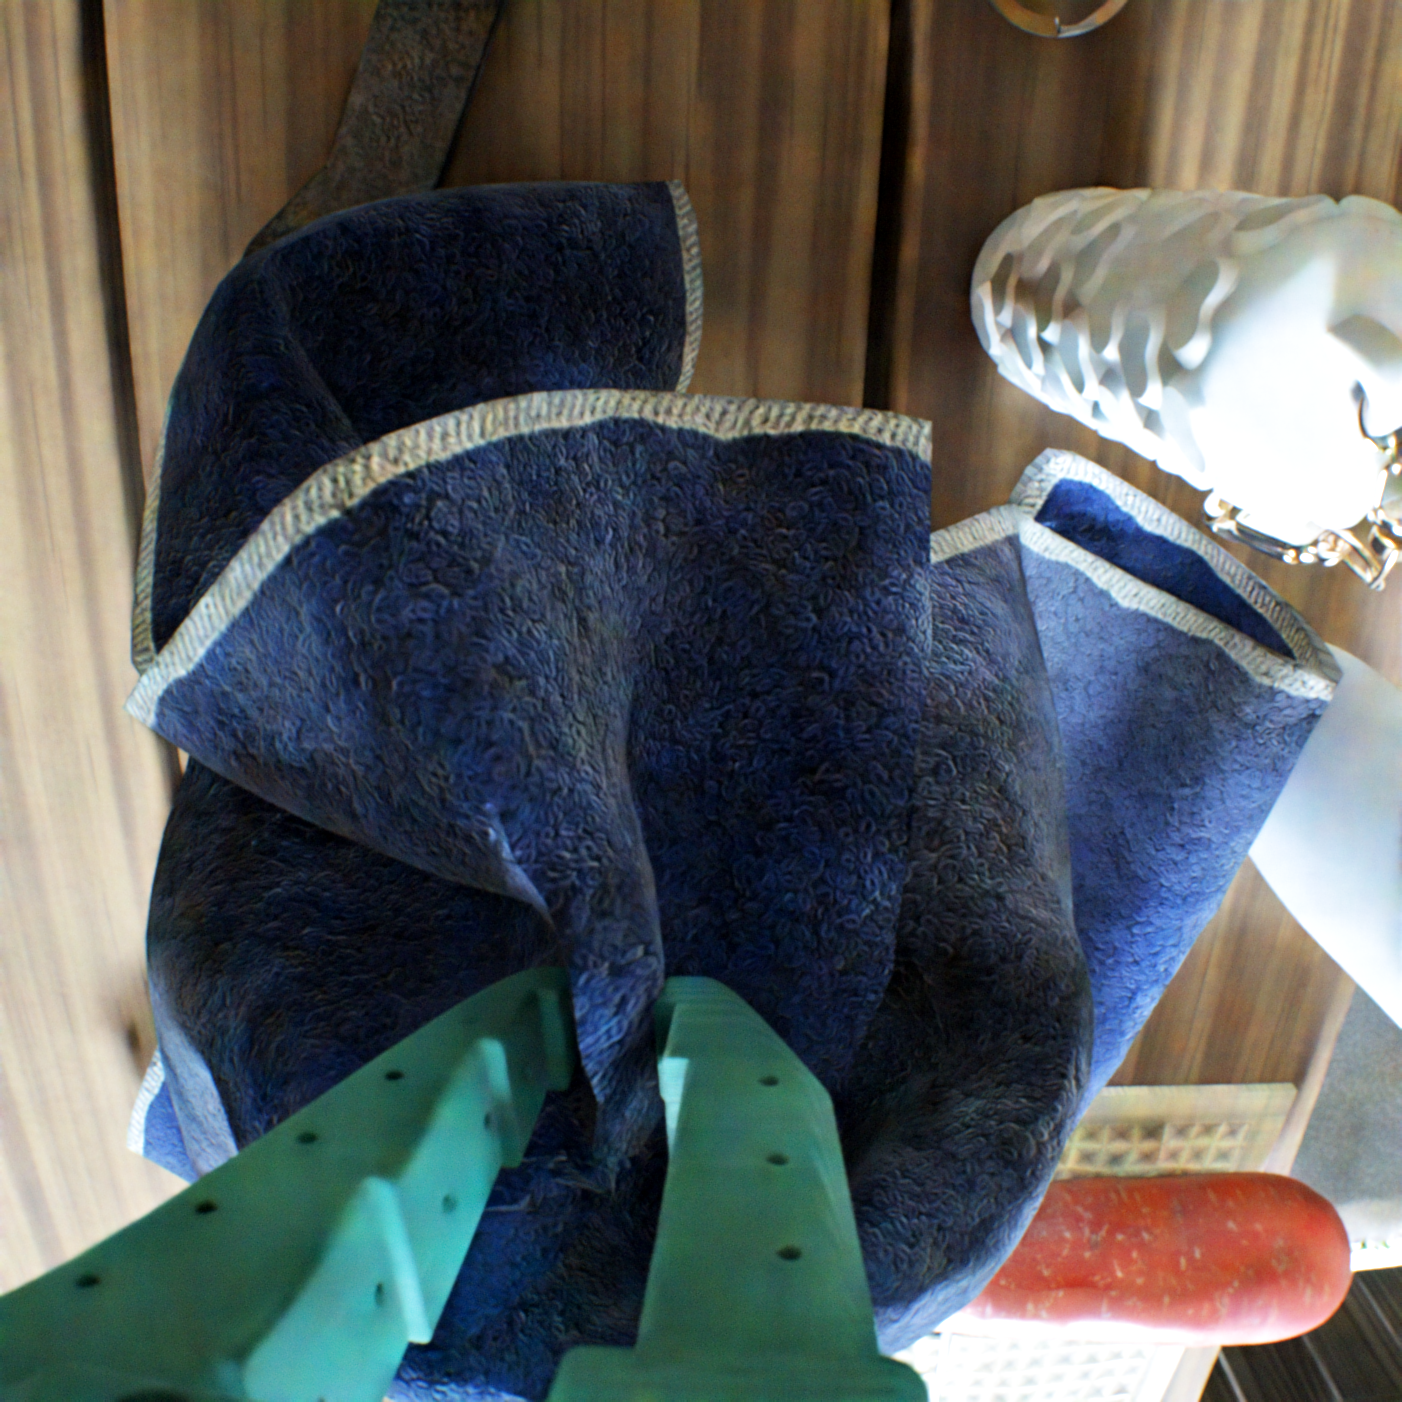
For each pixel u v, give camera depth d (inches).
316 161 7.23
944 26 7.15
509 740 4.09
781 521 5.21
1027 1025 5.12
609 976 4.13
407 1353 4.11
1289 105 7.44
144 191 7.20
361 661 4.12
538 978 4.53
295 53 6.95
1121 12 7.16
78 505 7.98
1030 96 7.35
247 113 7.07
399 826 4.40
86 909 9.27
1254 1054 10.75
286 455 5.61
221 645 4.57
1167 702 8.50
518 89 7.15
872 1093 5.87
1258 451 4.65
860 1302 2.88
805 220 7.60
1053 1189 10.41
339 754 4.40
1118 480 8.27
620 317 6.96
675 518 5.18
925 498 5.30
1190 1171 11.15
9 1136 10.18
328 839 5.80
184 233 7.33
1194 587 8.58
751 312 7.82
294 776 4.64
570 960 4.03
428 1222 3.58
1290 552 5.50
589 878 4.14
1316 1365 54.80
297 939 5.27
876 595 5.21
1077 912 8.94
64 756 8.73
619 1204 5.35
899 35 7.63
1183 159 7.56
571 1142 4.45
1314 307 4.41
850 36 7.15
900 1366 2.17
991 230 7.69
